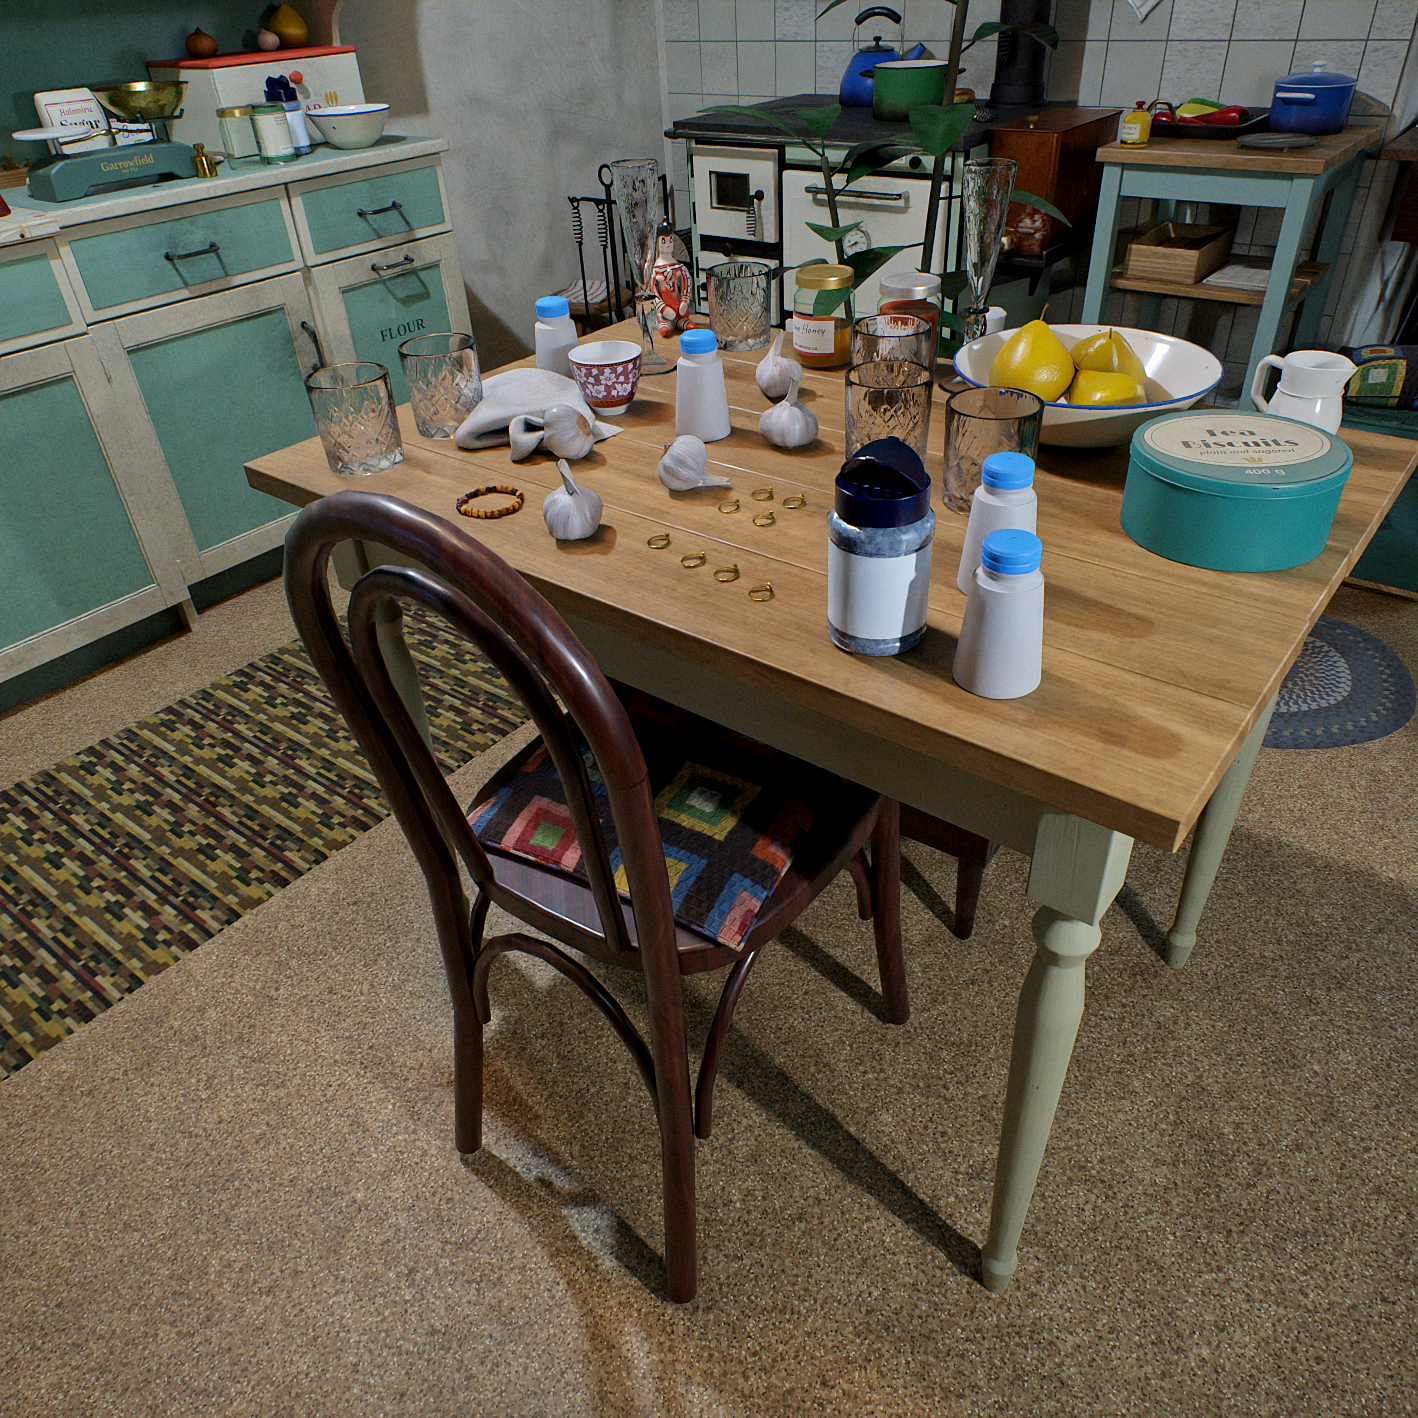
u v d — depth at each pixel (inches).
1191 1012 56.09
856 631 30.90
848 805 43.41
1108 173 96.14
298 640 91.55
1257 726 48.45
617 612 34.76
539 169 132.42
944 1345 43.42
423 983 60.21
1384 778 70.47
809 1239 47.25
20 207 78.33
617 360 49.76
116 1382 43.80
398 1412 42.38
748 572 36.08
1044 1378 42.26
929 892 64.05
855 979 58.96
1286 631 31.49
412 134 117.56
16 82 87.95
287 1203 49.82
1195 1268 45.43
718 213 113.86
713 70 136.98
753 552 37.36
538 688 29.15
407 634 91.49
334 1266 47.29
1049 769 26.86
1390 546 86.34
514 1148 51.57
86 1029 58.71
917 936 61.28
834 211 65.48
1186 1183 48.50
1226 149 91.25
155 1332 45.35
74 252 78.19
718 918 37.93
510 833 42.04
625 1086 54.09
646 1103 53.23
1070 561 35.61
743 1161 50.44
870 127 101.29
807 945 61.13
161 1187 50.80
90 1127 53.66
